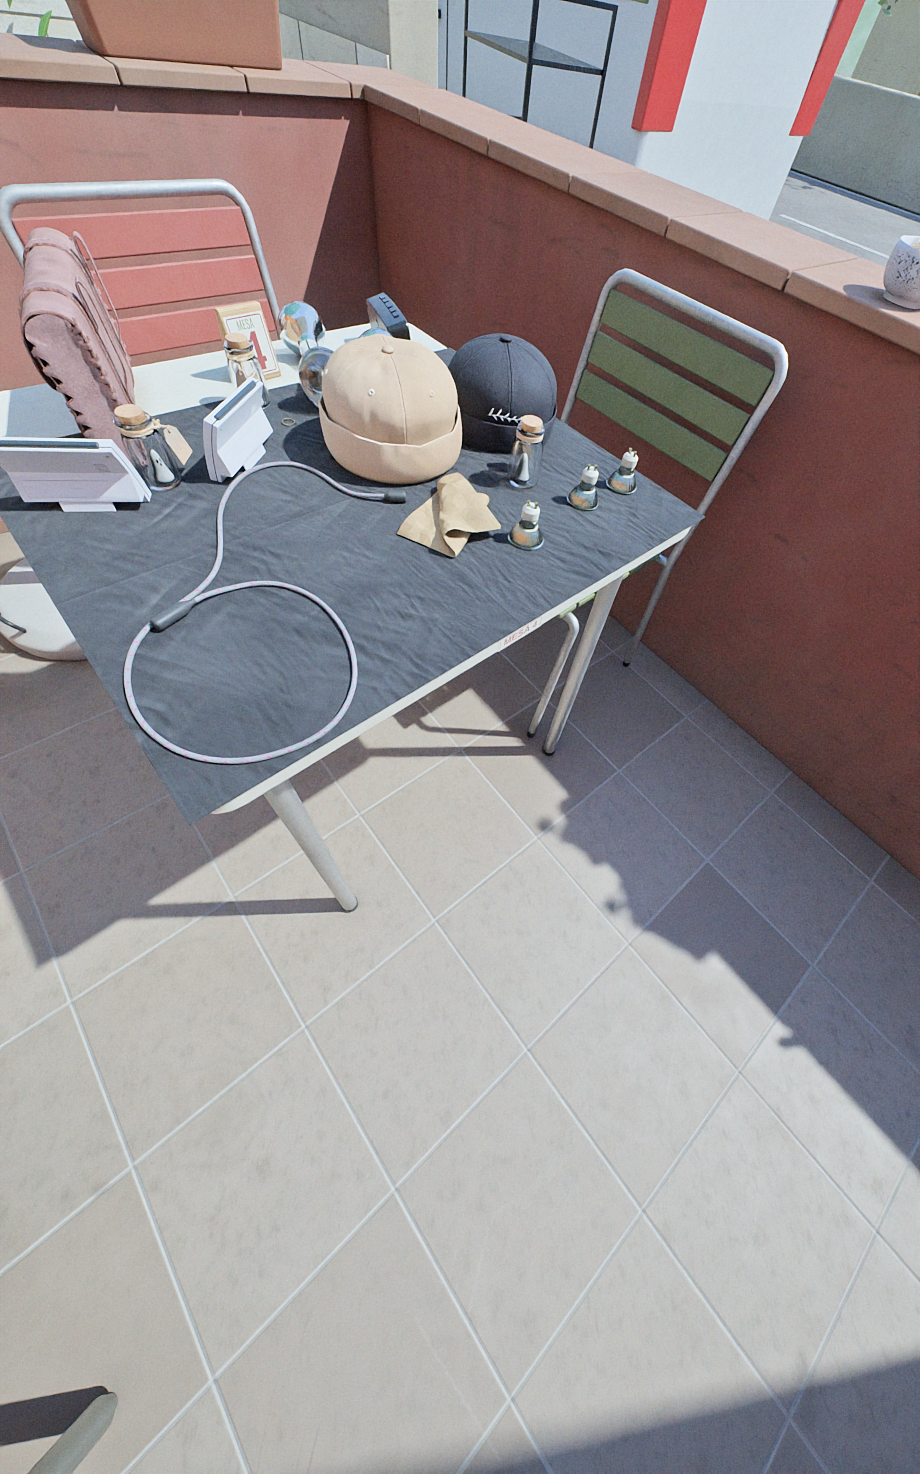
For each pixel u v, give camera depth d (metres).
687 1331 0.799
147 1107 0.863
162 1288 0.754
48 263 0.548
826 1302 0.837
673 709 1.492
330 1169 0.850
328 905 1.076
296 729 0.455
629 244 1.055
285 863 1.112
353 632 0.526
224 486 0.629
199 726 0.445
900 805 1.222
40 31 2.137
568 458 0.768
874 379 0.863
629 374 1.056
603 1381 0.759
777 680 1.311
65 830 1.092
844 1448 0.753
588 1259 0.829
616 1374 0.765
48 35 2.282
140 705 0.449
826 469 0.985
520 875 1.164
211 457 0.604
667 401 1.024
